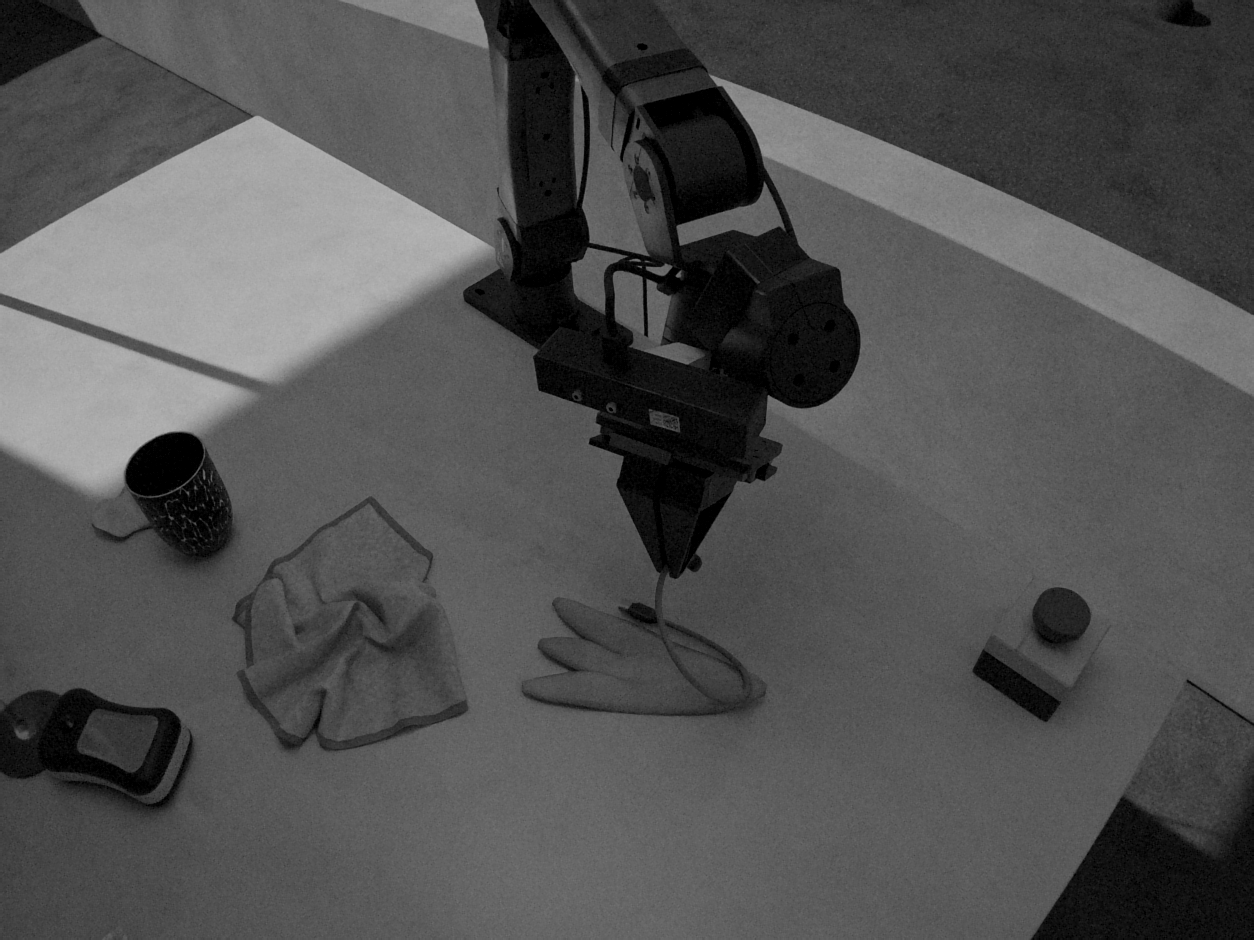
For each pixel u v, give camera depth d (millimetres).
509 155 738
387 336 940
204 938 537
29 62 4023
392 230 1075
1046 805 580
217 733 642
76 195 2932
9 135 3395
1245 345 1216
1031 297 1354
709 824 590
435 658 666
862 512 761
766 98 1738
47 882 557
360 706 653
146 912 547
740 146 488
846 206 1523
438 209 2563
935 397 1625
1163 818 1364
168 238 1103
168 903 553
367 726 643
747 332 468
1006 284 1375
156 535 772
